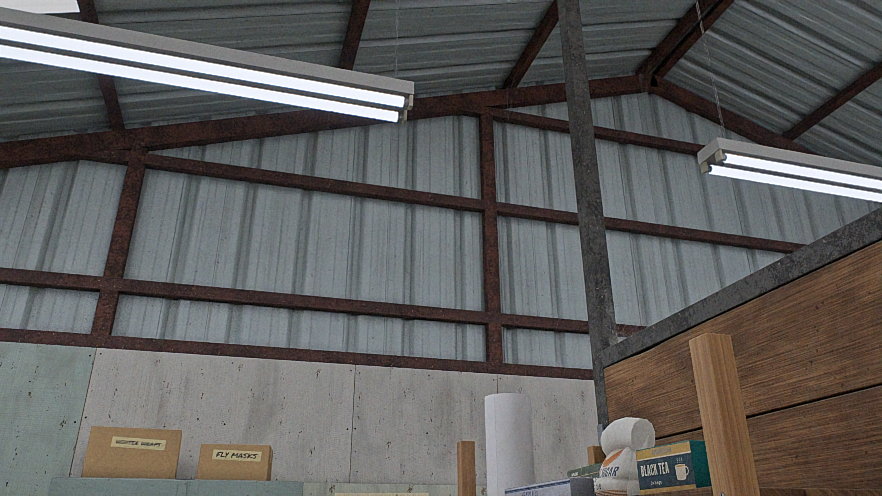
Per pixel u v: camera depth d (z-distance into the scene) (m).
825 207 4.985
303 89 1.819
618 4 4.086
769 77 4.729
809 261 1.216
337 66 3.771
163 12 3.024
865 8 4.122
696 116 4.971
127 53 1.692
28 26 1.642
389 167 4.025
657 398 1.623
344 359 3.421
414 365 3.516
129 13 2.969
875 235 1.091
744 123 5.004
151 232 3.453
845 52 4.411
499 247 4.030
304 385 3.312
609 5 4.065
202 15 3.092
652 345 1.669
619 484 1.088
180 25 3.103
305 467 3.162
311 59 3.640
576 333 3.948
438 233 3.941
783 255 4.669
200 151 3.746
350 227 3.791
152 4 2.929
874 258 1.092
